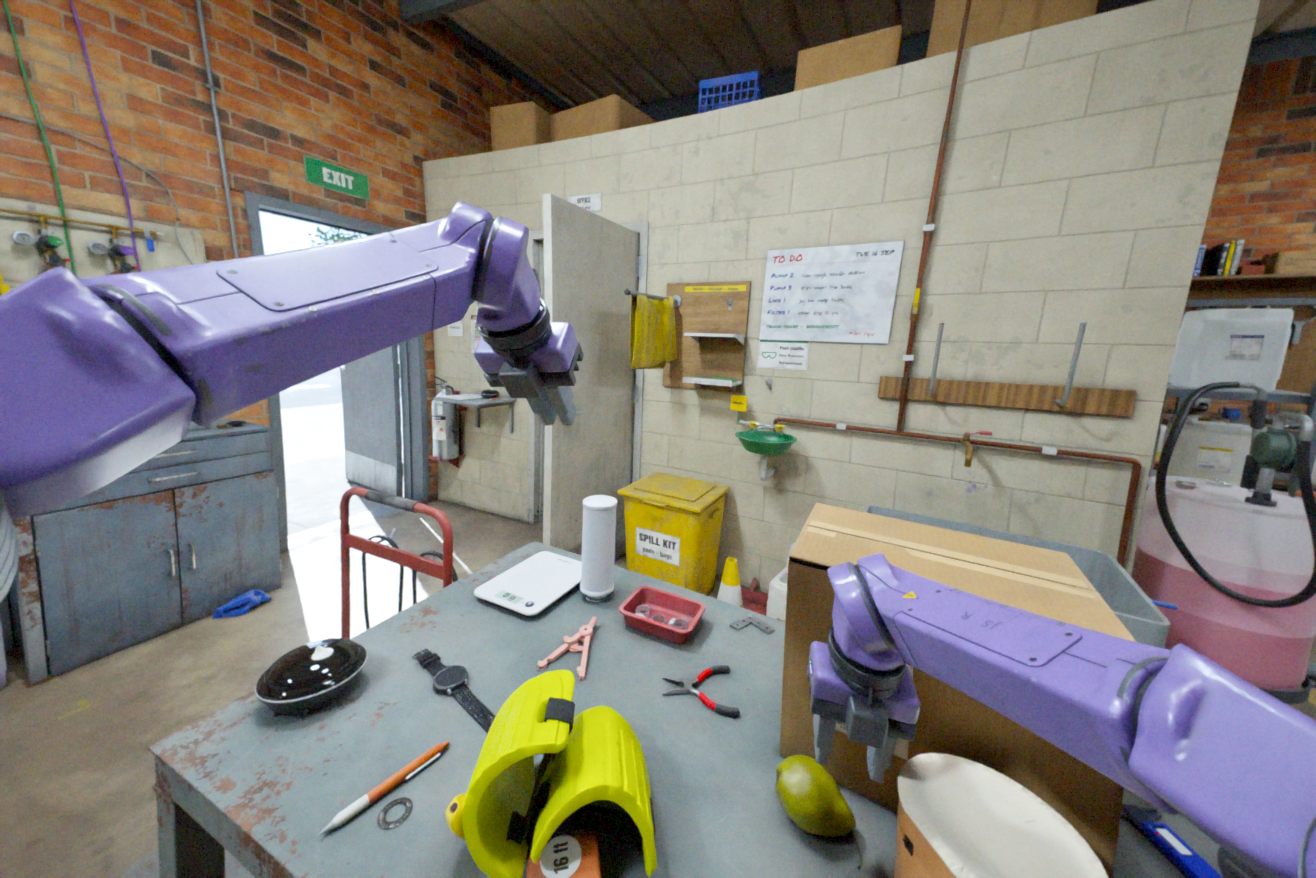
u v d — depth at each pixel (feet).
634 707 2.516
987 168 6.921
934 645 1.289
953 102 7.029
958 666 1.242
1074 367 6.253
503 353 1.550
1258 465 6.838
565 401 1.807
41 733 6.121
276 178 9.715
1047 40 6.561
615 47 12.964
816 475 8.392
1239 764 0.798
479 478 12.519
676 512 8.013
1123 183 6.365
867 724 1.635
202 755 2.294
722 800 2.086
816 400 8.246
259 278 0.953
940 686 1.960
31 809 5.235
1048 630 1.140
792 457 8.550
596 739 1.915
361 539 4.949
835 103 7.687
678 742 2.333
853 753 2.141
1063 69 6.516
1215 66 5.966
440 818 1.998
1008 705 1.147
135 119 8.209
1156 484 7.038
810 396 8.285
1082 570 6.769
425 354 12.562
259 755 2.283
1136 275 6.390
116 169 8.078
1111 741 0.930
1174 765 0.845
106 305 0.775
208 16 8.841
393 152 11.512
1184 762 0.840
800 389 8.350
